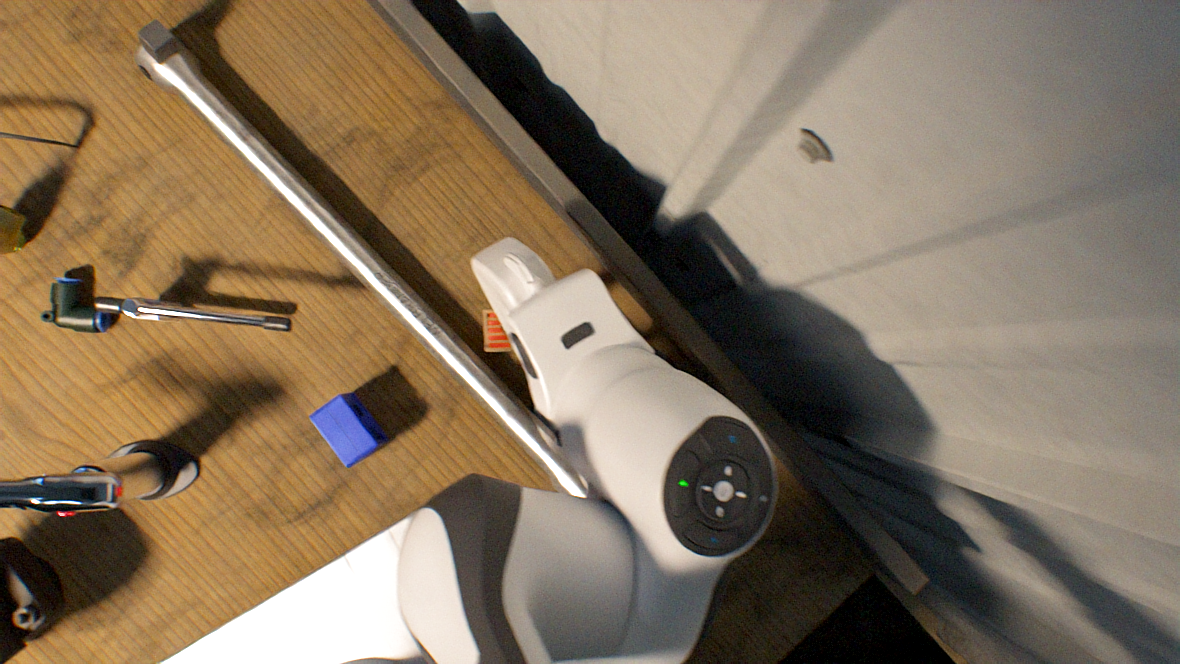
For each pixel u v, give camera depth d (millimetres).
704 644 932
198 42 937
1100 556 592
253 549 926
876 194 450
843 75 386
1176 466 406
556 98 937
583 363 683
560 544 596
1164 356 334
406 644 915
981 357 484
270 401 930
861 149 426
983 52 296
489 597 555
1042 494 519
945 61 317
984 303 442
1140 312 335
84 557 923
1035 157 311
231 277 932
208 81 915
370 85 939
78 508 778
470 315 935
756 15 412
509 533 582
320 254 934
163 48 882
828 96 413
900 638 1793
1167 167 260
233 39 938
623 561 609
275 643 913
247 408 929
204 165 934
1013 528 721
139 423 927
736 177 621
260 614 914
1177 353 326
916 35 320
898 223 442
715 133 505
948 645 1601
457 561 572
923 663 1793
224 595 925
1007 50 286
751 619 933
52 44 935
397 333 934
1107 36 247
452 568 572
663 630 613
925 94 344
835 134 437
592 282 692
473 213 938
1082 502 480
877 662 1791
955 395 587
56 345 928
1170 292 311
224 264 932
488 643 537
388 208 936
